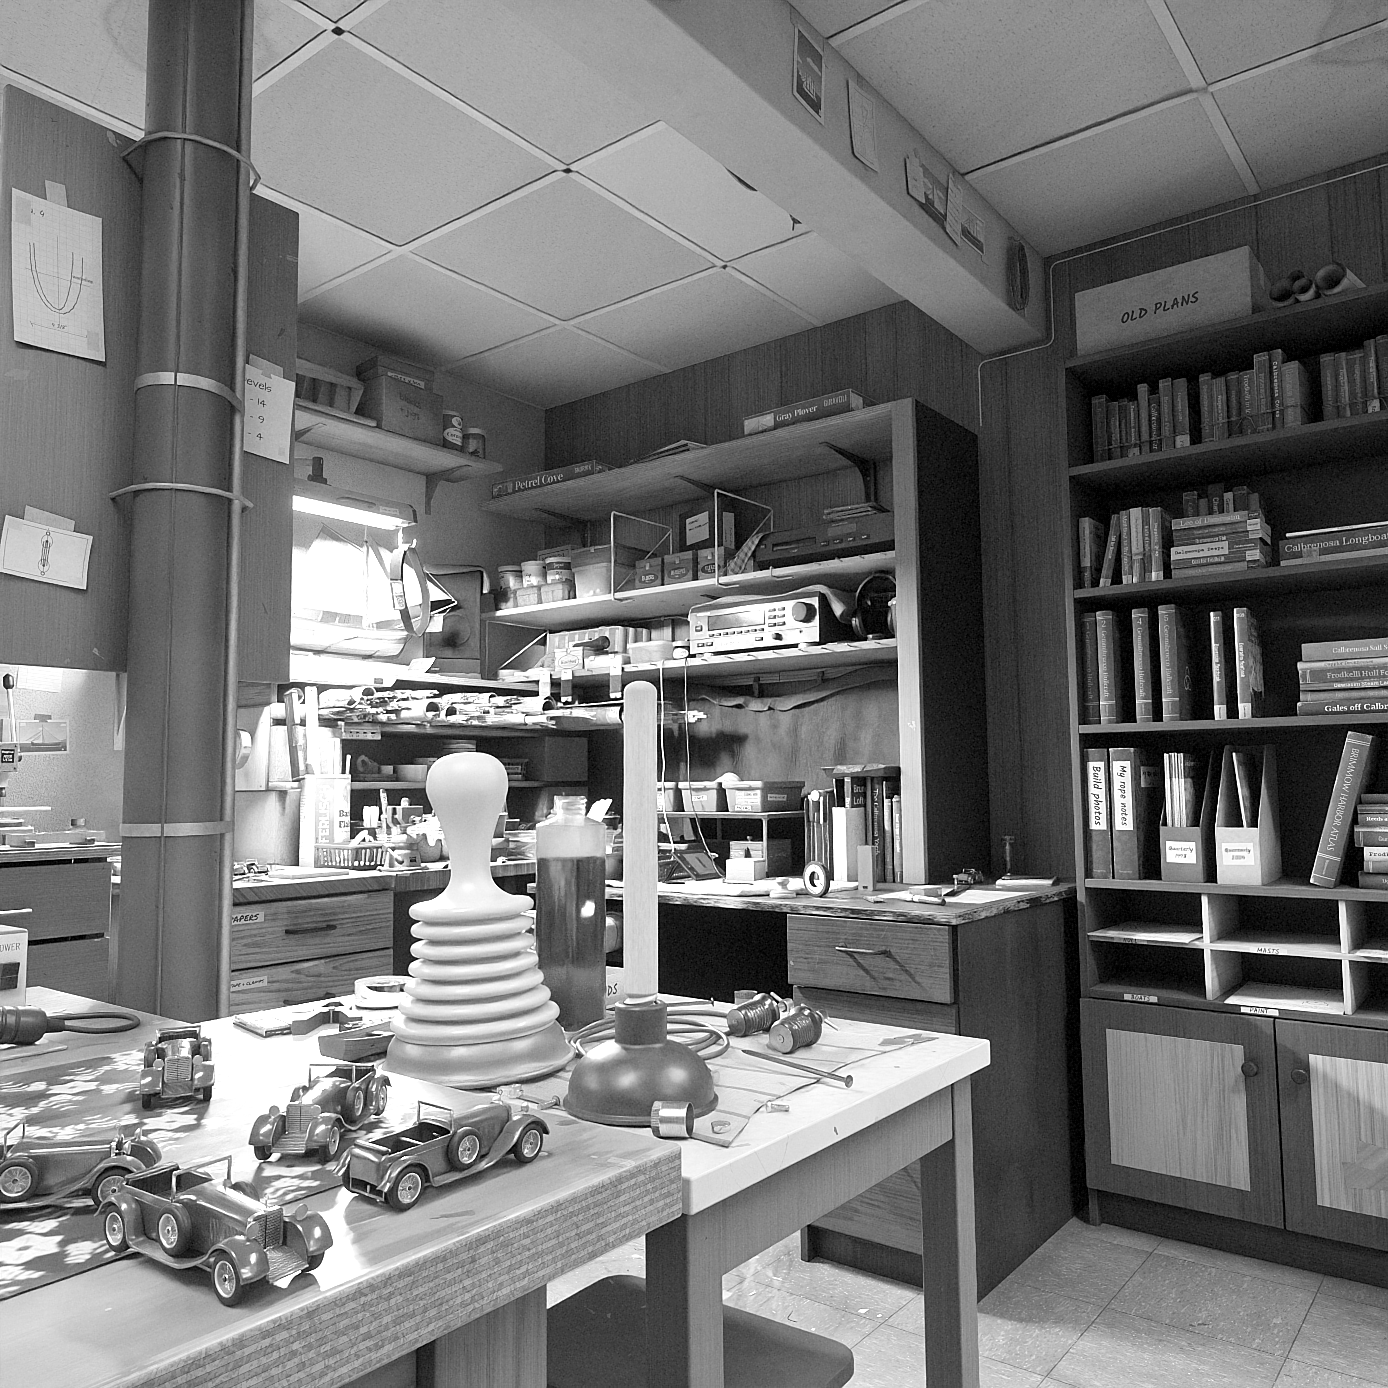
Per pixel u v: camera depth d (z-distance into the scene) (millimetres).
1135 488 2717
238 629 1181
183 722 1090
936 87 2263
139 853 1073
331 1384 416
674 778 3529
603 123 2370
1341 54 2168
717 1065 822
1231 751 2544
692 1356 601
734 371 3627
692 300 3242
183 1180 476
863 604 3090
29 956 2100
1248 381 2462
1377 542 2228
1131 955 2729
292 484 1303
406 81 2223
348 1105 591
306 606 3063
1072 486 2612
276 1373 399
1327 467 2528
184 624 1097
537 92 2261
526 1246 496
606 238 2869
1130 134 2429
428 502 3707
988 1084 2196
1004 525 3022
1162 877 2438
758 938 3051
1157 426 2624
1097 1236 2406
